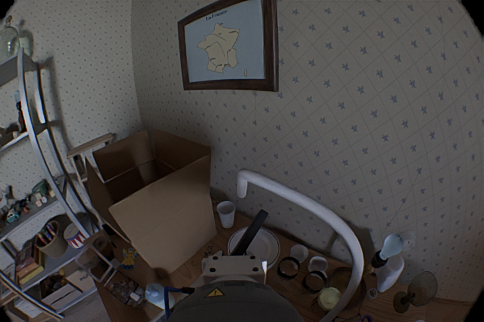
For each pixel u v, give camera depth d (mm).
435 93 151
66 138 739
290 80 394
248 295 76
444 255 171
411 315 159
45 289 396
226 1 347
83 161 898
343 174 402
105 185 572
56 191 515
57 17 289
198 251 580
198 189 472
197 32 488
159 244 413
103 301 312
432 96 160
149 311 337
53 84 528
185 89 656
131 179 679
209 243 616
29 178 502
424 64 145
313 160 450
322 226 514
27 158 475
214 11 395
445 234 179
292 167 508
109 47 767
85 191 833
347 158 378
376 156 319
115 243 560
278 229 672
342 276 416
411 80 188
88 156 927
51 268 445
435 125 177
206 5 417
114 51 814
